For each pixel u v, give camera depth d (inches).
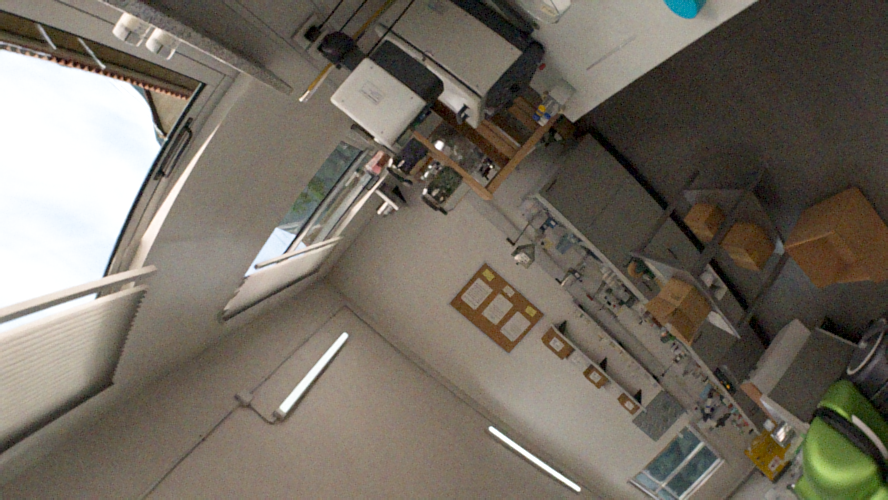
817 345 85.86
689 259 148.02
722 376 158.22
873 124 33.76
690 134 91.89
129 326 42.40
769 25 40.55
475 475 130.08
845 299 72.39
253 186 56.61
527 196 168.94
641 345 181.96
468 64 40.02
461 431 152.87
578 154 144.66
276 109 46.46
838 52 31.67
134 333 48.01
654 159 124.93
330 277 185.55
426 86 30.93
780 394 89.98
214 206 49.49
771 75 49.19
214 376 83.29
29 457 30.16
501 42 39.44
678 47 22.93
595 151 144.13
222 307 80.49
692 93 76.02
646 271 106.00
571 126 156.24
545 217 175.97
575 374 187.18
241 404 82.96
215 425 70.81
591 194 146.58
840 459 9.37
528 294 182.60
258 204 62.98
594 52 33.21
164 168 36.42
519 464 160.91
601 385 176.93
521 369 187.86
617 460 193.72
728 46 53.28
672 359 174.78
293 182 70.29
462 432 152.69
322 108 58.11
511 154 66.32
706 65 63.46
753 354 155.95
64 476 35.15
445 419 152.62
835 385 11.29
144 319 48.93
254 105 41.31
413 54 40.25
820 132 47.44
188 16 22.61
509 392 189.81
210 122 37.79
